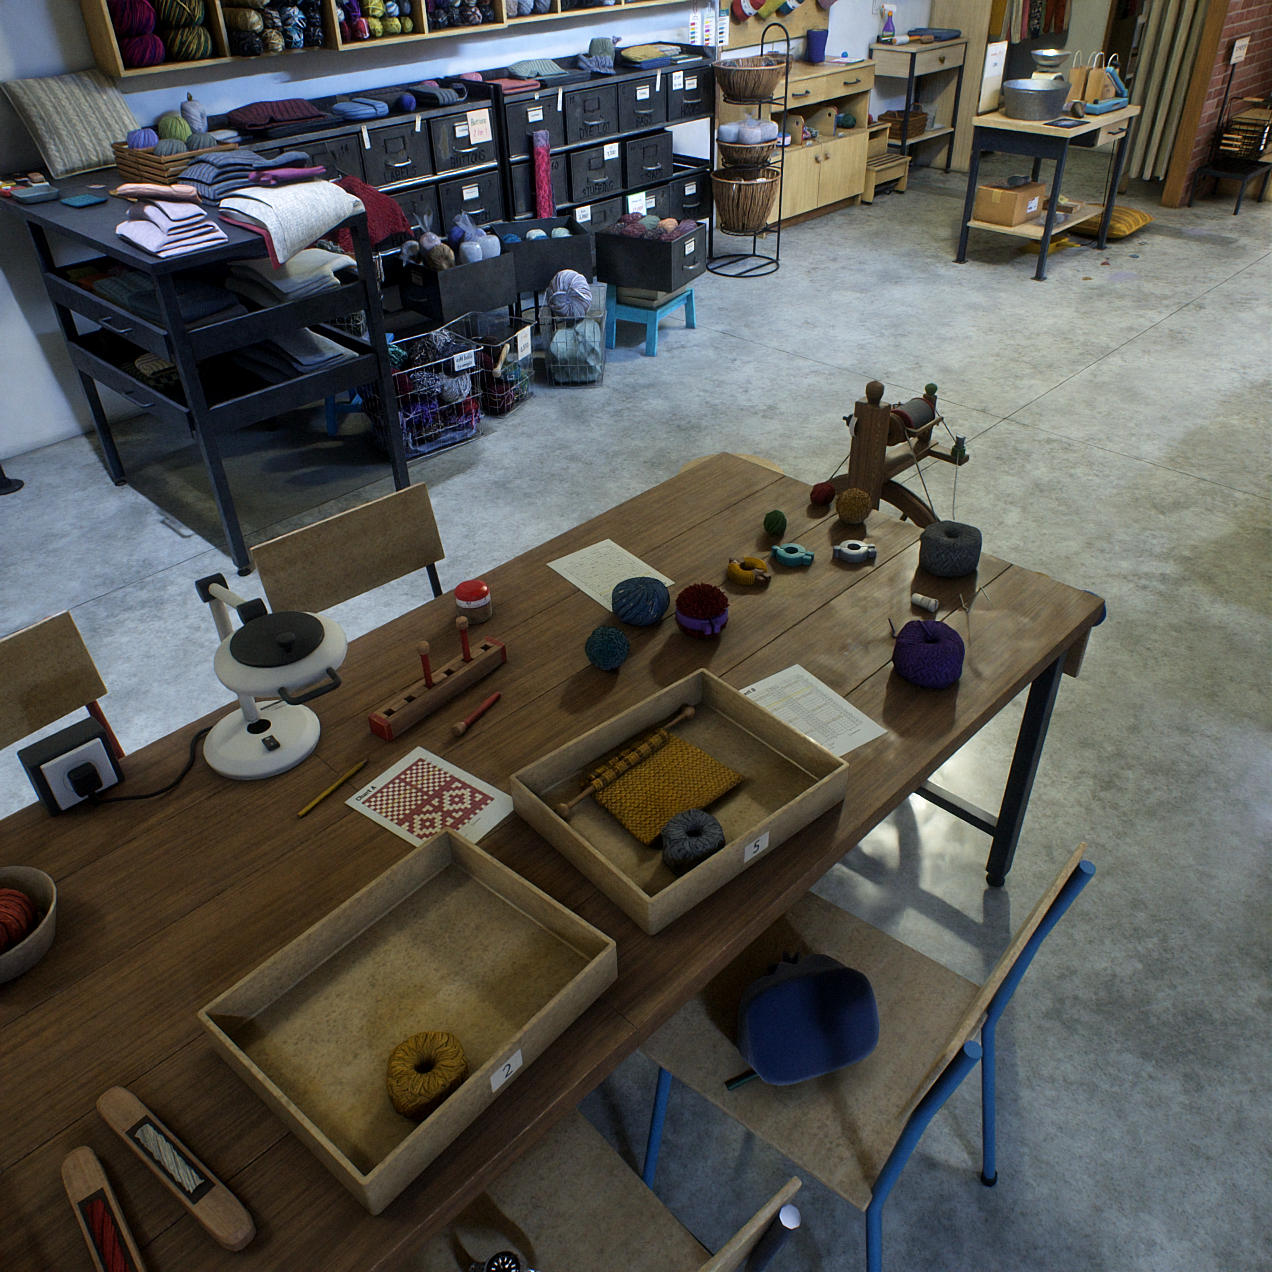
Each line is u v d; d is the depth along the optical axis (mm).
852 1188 1356
